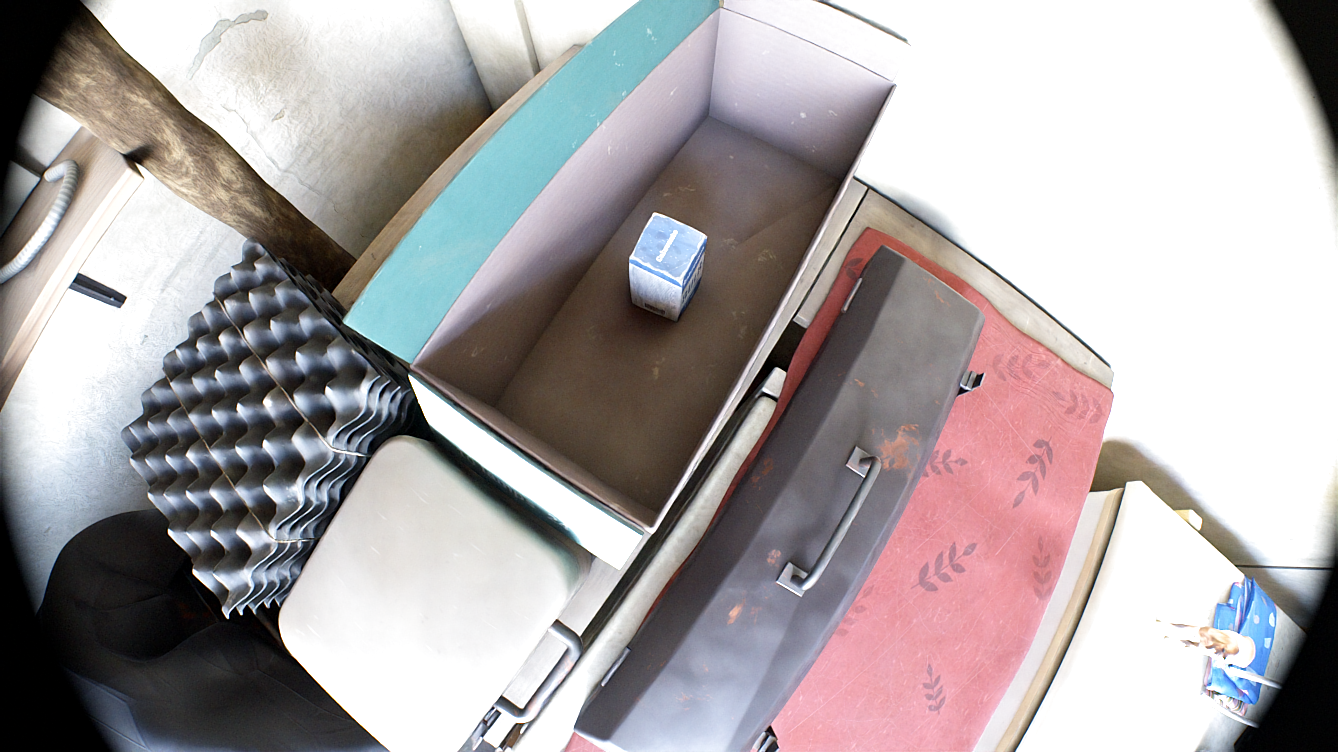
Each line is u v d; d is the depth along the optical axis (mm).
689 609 407
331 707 364
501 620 348
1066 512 506
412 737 309
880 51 433
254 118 558
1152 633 481
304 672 379
